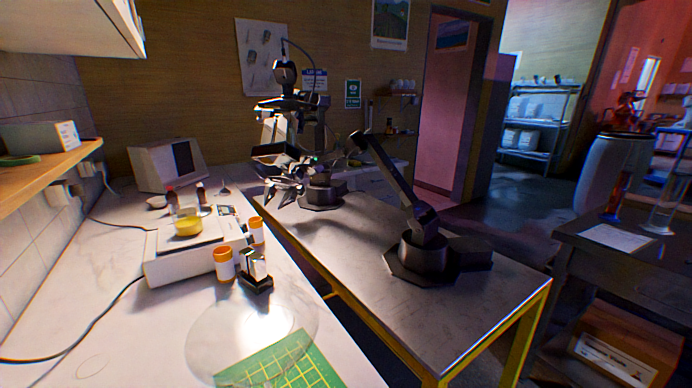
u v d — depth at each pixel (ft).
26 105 2.641
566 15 14.267
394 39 7.413
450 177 12.005
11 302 1.888
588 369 3.872
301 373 1.523
